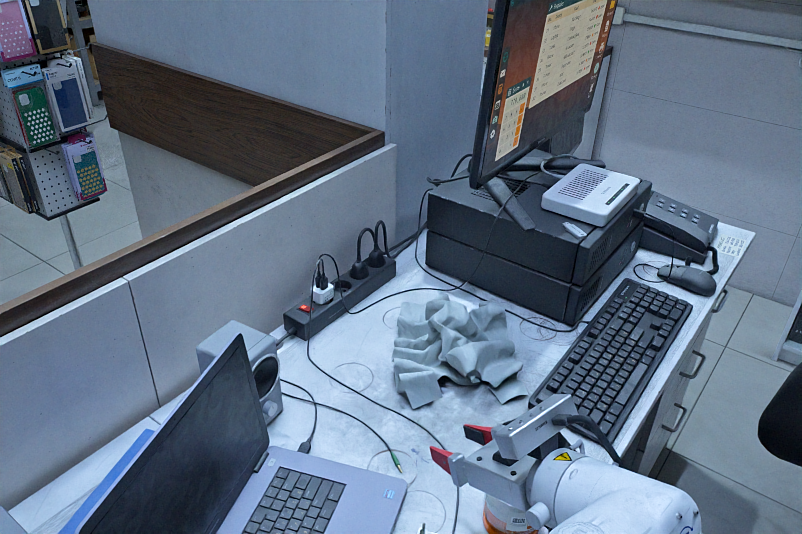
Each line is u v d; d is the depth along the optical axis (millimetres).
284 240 1179
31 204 2043
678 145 2576
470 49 1498
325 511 881
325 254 1183
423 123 1446
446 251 1349
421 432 1020
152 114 1797
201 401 789
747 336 2425
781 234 2489
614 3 1320
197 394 781
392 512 882
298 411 1052
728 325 2479
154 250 978
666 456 1950
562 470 610
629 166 2734
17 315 840
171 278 999
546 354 1179
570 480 598
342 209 1286
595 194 1249
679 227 1432
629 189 1270
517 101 1121
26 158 1994
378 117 1337
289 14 1363
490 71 1011
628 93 2606
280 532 854
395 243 1526
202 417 794
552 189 1263
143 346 1001
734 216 2565
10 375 841
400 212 1497
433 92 1436
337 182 1244
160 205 2025
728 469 1914
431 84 1419
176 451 750
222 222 1068
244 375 881
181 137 1760
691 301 1322
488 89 1026
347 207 1297
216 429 826
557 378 1091
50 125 1947
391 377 1121
